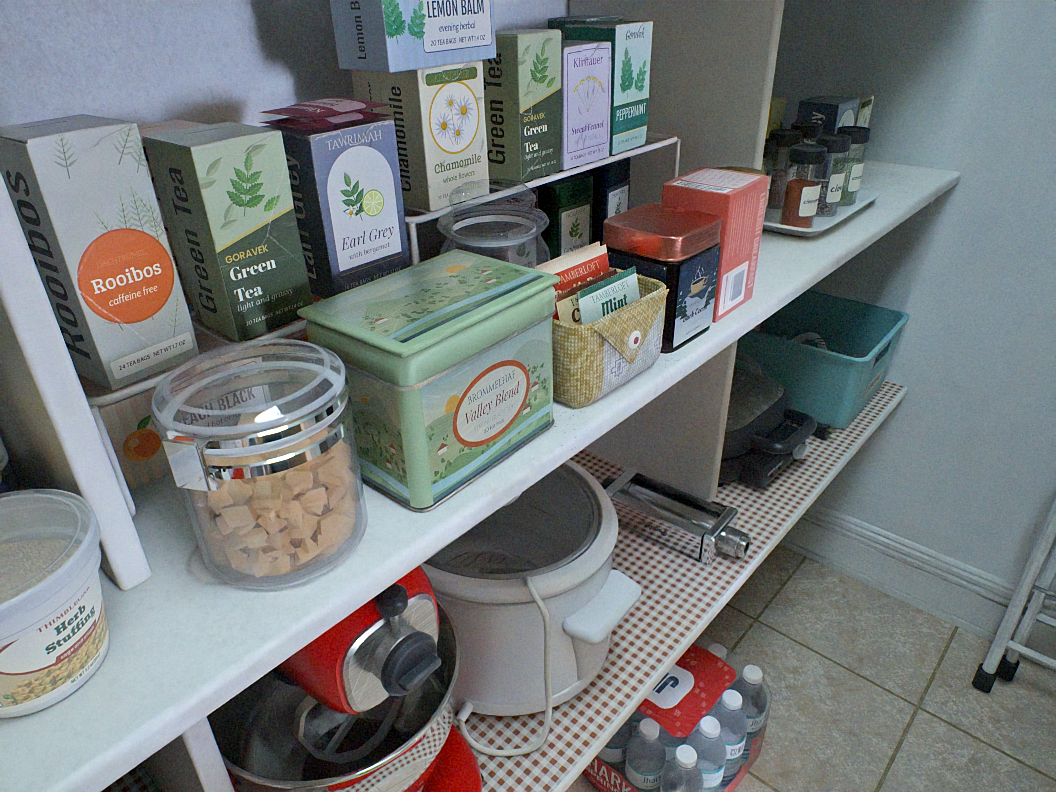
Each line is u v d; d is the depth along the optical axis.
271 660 0.400
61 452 0.387
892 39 1.223
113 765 0.345
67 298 0.430
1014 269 1.234
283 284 0.520
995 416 1.346
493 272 0.530
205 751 0.518
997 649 1.363
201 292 0.516
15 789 0.329
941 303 1.333
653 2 0.877
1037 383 1.278
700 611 0.948
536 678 0.781
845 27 1.263
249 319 0.508
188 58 0.633
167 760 0.614
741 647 1.514
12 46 0.540
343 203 0.538
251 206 0.484
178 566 0.451
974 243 1.259
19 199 0.410
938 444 1.438
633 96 0.814
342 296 0.499
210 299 0.510
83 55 0.575
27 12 0.540
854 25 1.252
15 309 0.342
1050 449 1.306
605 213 0.883
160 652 0.394
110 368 0.446
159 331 0.465
